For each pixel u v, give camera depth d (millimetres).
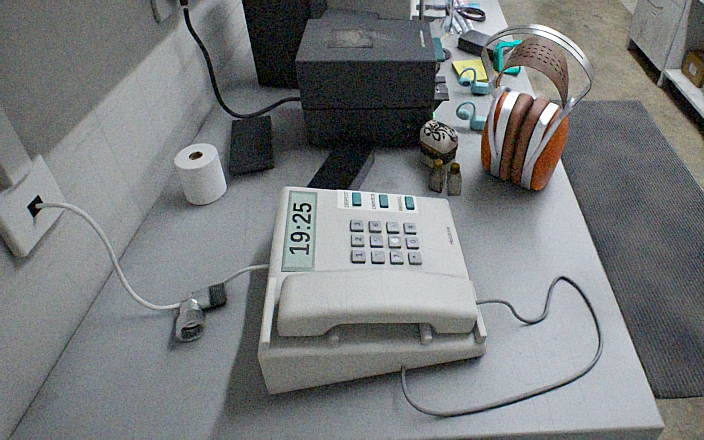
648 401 437
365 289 411
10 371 386
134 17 553
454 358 445
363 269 429
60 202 425
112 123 514
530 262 557
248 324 473
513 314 480
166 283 504
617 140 2093
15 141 369
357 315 396
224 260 533
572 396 436
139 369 431
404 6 905
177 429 394
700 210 1764
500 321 493
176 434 391
